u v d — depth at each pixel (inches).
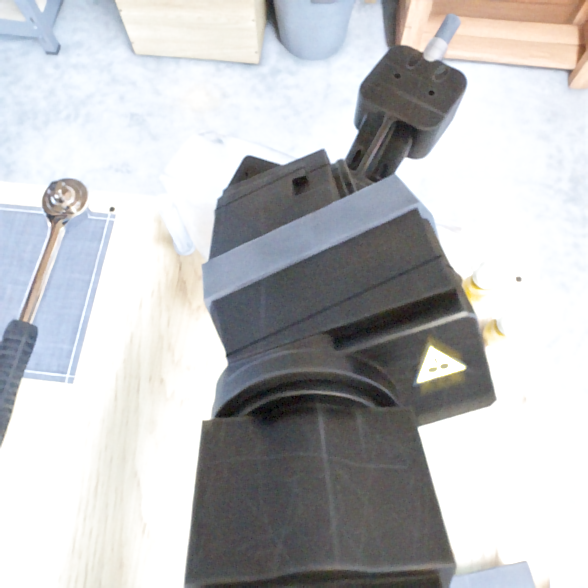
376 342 4.37
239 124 61.51
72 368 18.30
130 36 61.79
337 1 55.98
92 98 62.80
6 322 18.86
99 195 20.66
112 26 66.67
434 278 4.49
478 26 63.80
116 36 66.10
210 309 5.67
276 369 4.23
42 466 17.23
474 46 62.71
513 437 17.56
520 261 19.72
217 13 57.30
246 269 5.72
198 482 3.84
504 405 17.91
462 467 17.23
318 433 4.05
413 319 4.39
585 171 59.43
